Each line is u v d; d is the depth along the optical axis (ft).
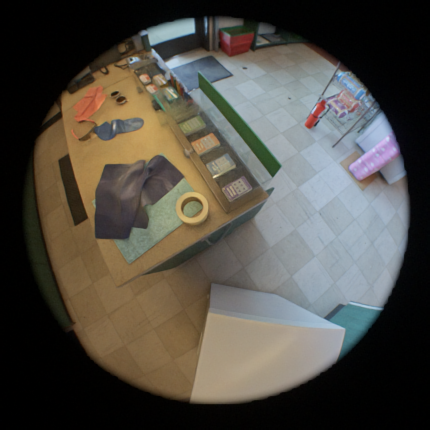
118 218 1.945
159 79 2.378
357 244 4.962
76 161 2.256
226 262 4.790
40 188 5.366
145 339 4.173
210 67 7.097
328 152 5.899
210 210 2.074
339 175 5.638
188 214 2.041
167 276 4.661
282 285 4.628
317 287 4.608
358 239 5.007
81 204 5.186
